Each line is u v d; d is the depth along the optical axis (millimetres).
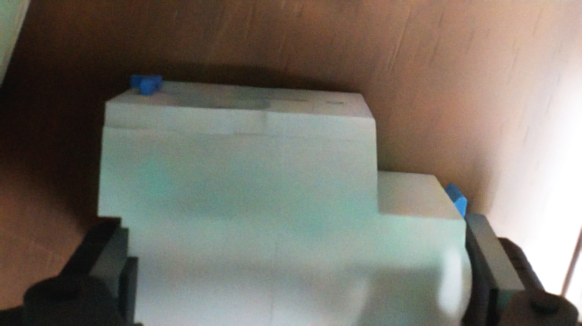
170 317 135
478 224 163
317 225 137
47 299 115
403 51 173
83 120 165
